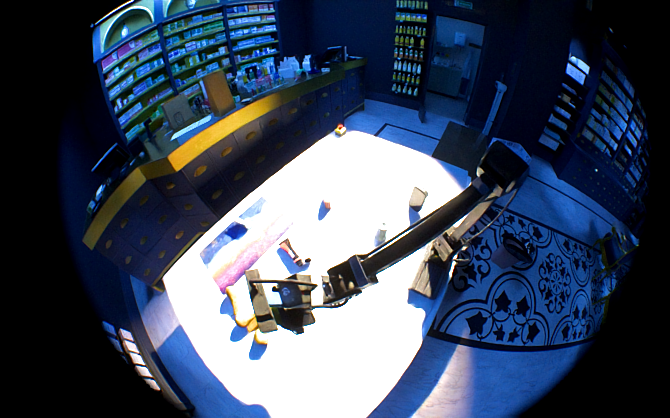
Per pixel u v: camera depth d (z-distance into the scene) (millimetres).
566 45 715
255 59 2855
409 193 964
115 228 403
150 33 777
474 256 1245
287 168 1138
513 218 1472
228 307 474
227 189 1179
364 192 978
